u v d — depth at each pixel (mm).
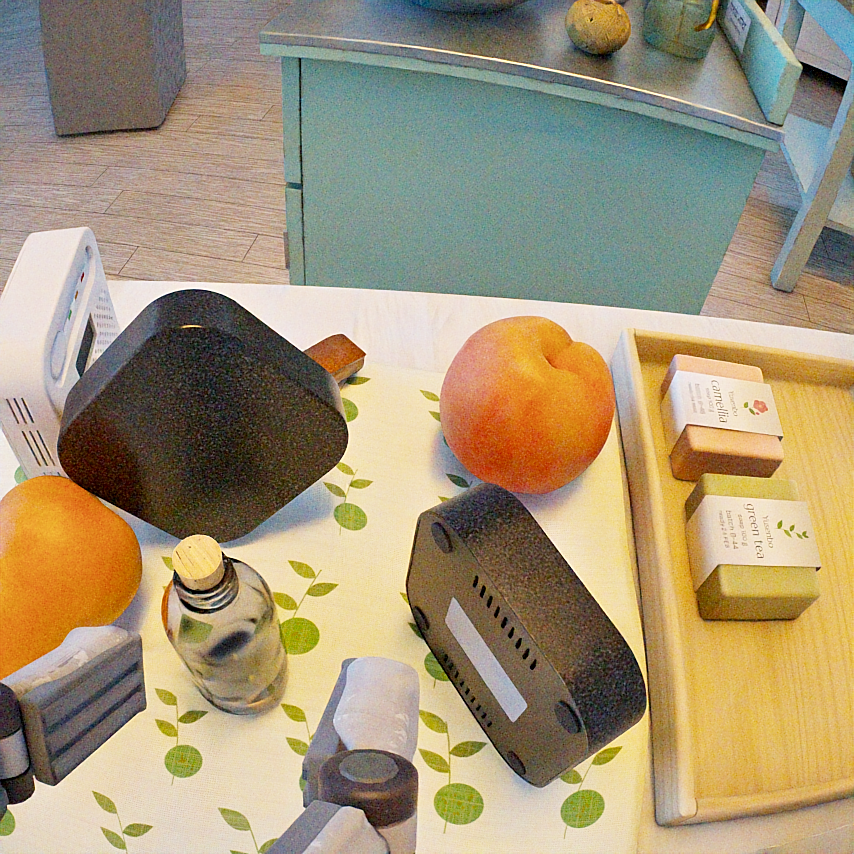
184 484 289
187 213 1656
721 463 347
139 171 1769
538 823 256
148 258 1542
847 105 1268
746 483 329
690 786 242
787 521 316
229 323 252
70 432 257
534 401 301
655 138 590
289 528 333
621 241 681
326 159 675
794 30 1670
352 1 623
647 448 345
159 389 255
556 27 618
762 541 308
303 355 287
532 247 708
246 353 253
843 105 1290
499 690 246
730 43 662
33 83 2158
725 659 300
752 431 349
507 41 579
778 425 354
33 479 267
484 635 238
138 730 265
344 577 319
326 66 599
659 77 566
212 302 255
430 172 666
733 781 263
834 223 1517
